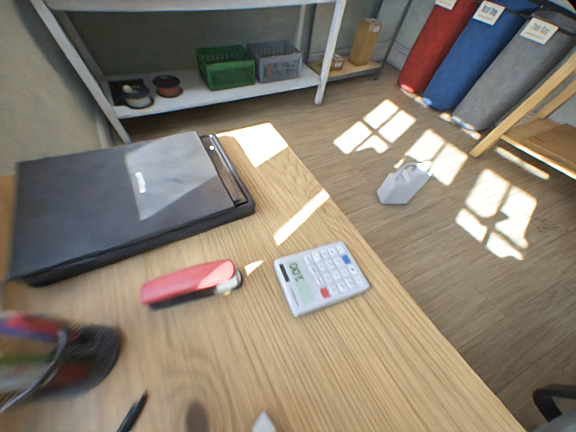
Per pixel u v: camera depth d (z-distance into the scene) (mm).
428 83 2245
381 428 274
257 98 2096
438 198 1540
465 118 1954
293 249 398
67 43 1153
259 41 2001
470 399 297
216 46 1891
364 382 297
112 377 283
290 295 333
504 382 973
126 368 288
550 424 547
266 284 360
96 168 406
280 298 350
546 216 1504
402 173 1330
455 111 2021
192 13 1685
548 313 1151
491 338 1063
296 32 2012
